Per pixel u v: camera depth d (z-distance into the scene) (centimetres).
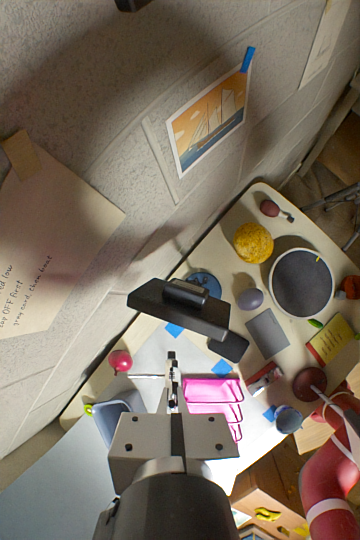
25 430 51.4
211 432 16.8
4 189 10.4
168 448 14.9
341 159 91.3
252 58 15.1
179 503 9.1
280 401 58.8
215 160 30.8
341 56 25.9
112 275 34.5
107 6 5.3
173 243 47.0
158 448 14.9
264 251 49.4
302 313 52.1
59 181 13.5
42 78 6.9
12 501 39.4
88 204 17.9
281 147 52.6
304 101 35.2
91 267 27.5
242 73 16.4
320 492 34.7
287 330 57.1
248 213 56.3
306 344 55.7
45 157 11.1
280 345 57.4
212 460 13.8
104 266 30.2
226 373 60.9
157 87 12.6
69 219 17.4
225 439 15.9
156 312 26.7
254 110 25.4
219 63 13.6
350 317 53.1
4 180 10.1
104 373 68.0
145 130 16.3
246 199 56.0
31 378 34.1
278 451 101.7
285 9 10.3
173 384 30.3
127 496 10.5
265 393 59.4
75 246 20.9
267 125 33.2
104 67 8.6
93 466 65.6
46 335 29.4
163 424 17.9
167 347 63.4
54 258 19.6
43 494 47.5
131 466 13.8
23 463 52.9
